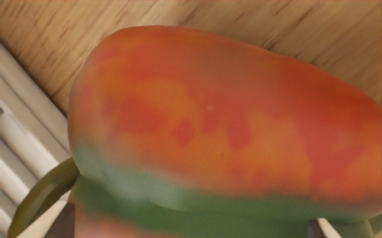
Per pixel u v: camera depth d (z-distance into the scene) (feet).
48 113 0.763
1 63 0.741
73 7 0.696
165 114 0.472
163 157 0.469
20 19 0.736
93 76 0.504
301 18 0.597
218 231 0.484
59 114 0.775
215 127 0.465
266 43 0.628
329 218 0.477
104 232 0.500
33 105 0.753
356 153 0.461
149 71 0.492
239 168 0.460
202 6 0.632
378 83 0.603
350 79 0.613
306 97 0.478
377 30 0.573
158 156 0.470
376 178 0.461
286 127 0.462
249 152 0.458
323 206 0.467
